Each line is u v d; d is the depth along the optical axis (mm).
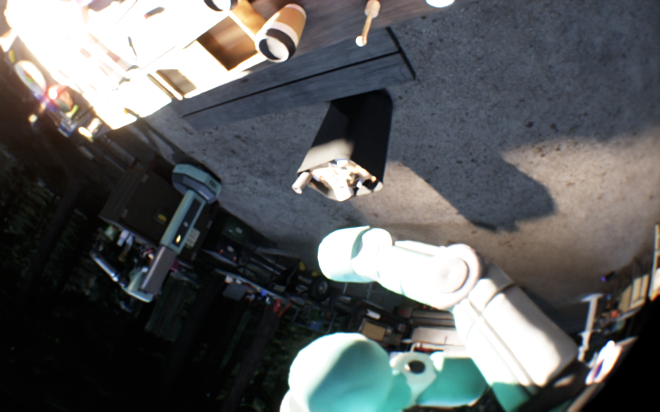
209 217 4053
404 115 1765
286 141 2422
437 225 2648
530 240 2305
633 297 1406
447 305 55
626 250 1766
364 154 1434
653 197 1140
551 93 1211
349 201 2841
